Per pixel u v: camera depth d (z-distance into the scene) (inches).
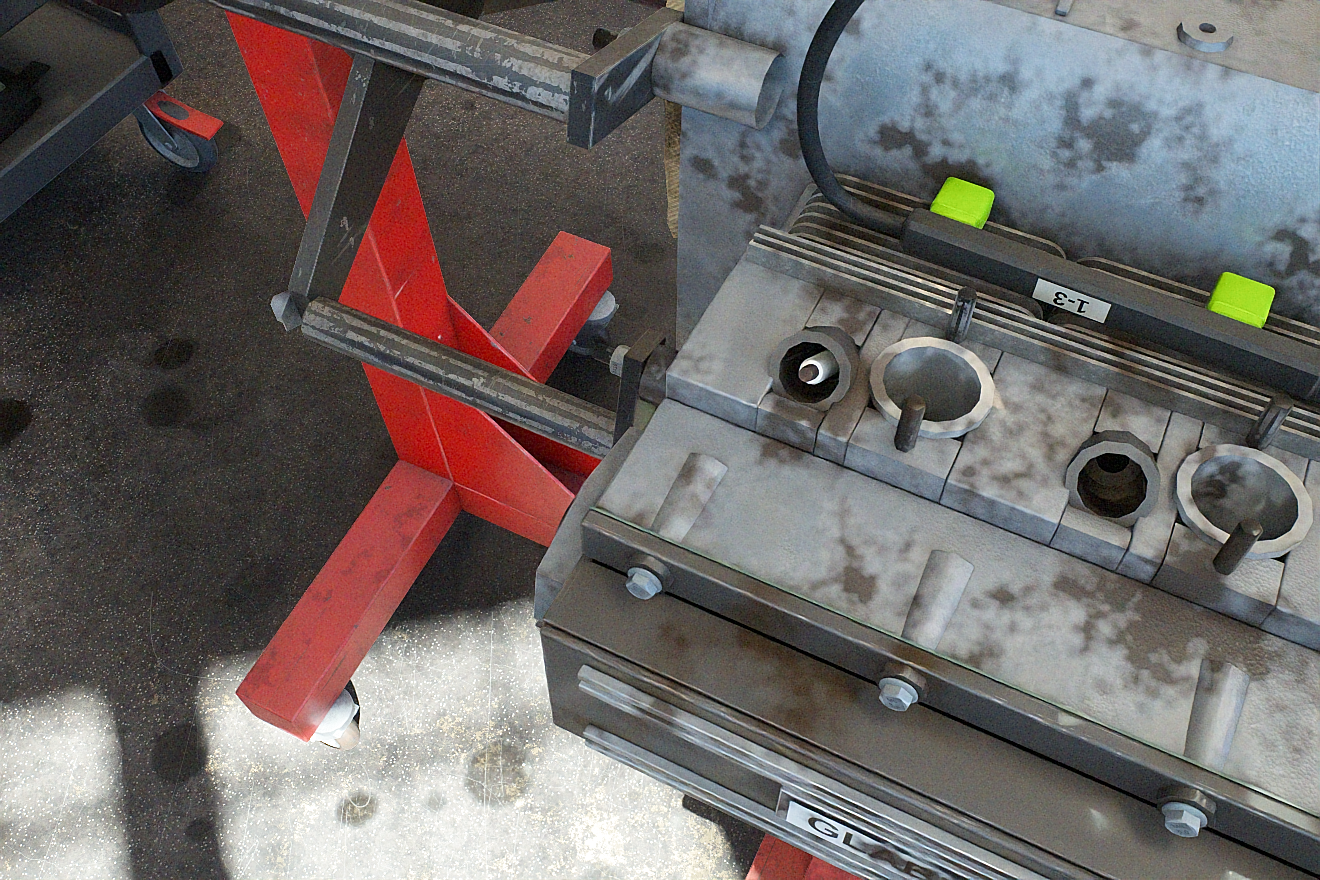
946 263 20.80
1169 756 16.07
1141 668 16.98
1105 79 19.87
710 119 23.45
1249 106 19.22
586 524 18.15
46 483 61.84
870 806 16.92
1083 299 19.91
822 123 22.32
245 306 67.55
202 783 53.44
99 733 54.78
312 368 65.16
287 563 59.03
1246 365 19.30
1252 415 18.42
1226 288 19.78
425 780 53.21
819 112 22.17
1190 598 17.62
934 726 17.25
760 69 20.98
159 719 55.05
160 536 60.03
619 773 53.12
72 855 51.96
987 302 19.75
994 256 20.24
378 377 48.04
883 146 22.08
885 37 20.94
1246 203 19.67
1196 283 21.18
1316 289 20.22
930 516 18.44
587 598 18.43
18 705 55.60
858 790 17.07
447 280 68.10
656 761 19.39
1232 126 19.39
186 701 55.46
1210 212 20.08
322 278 31.54
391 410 49.90
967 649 17.13
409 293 43.58
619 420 28.39
